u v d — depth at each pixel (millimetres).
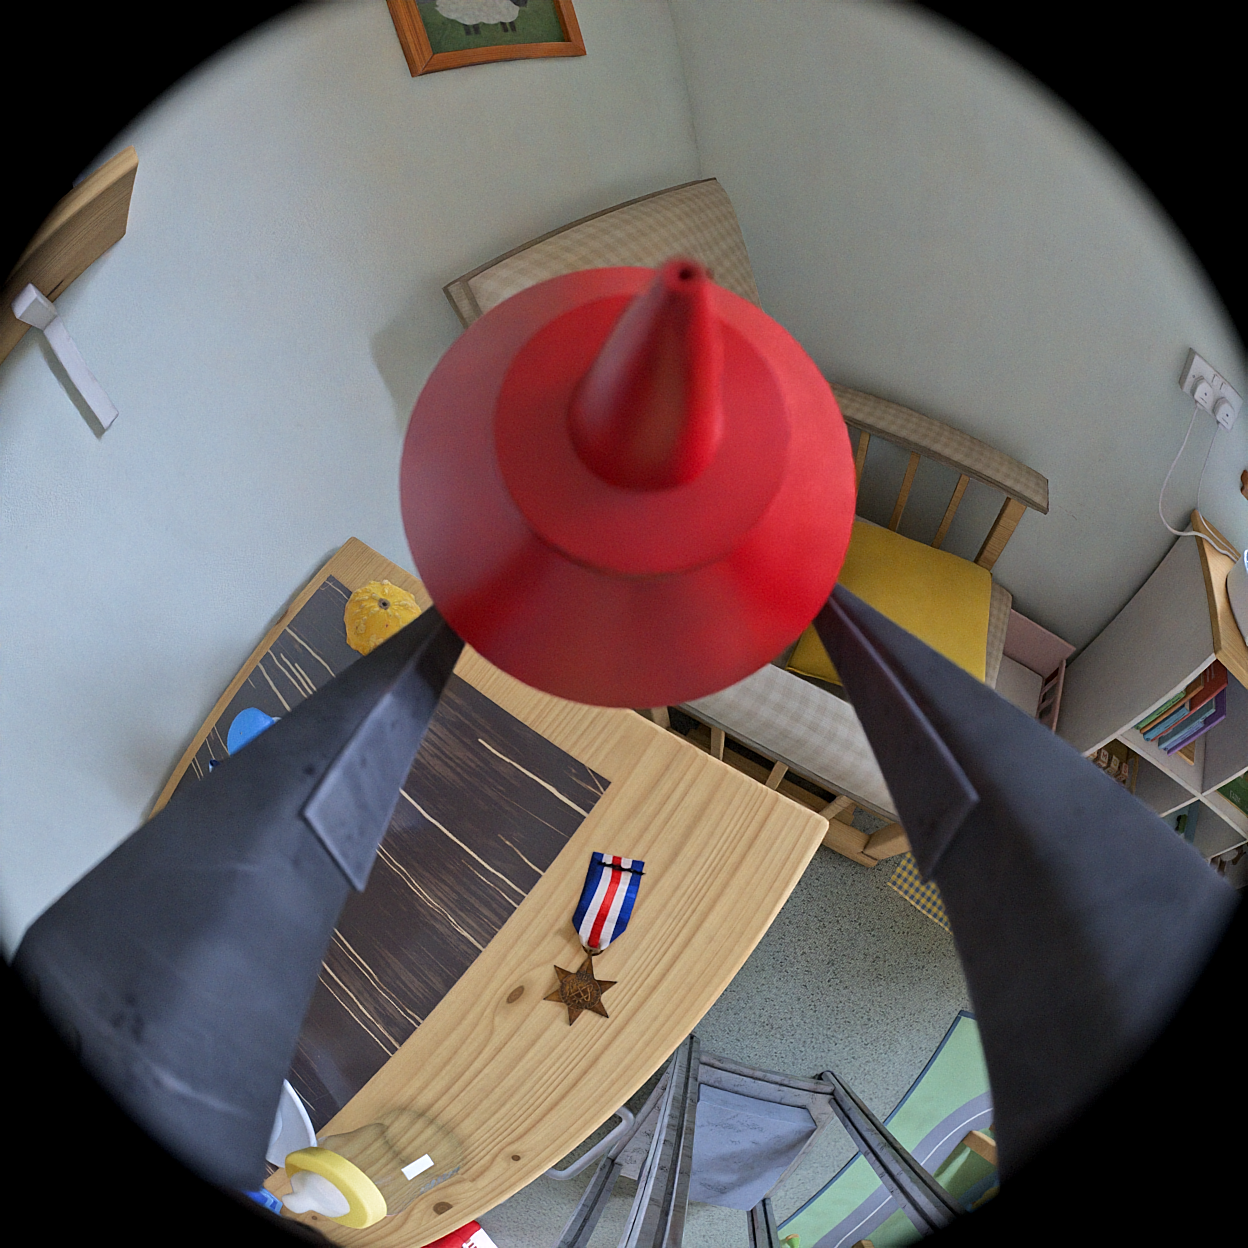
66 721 254
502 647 78
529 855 290
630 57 374
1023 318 505
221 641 415
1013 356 576
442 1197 144
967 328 606
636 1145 567
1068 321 436
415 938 267
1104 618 766
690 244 516
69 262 87
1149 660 520
